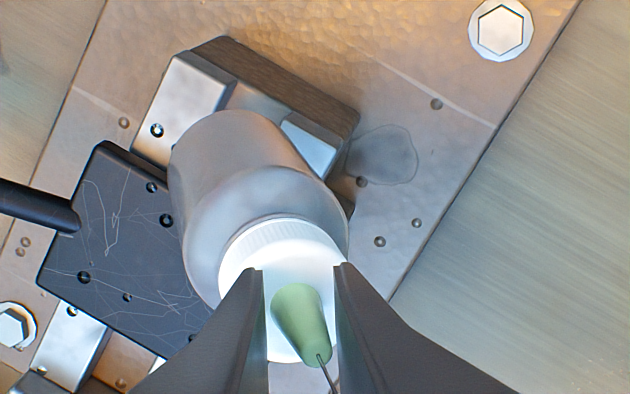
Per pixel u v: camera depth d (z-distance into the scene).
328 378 0.116
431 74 0.256
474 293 0.284
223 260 0.144
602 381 0.285
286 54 0.263
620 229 0.269
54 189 0.292
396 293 0.290
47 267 0.240
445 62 0.254
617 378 0.284
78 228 0.234
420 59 0.256
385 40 0.256
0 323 0.307
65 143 0.286
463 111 0.258
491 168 0.271
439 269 0.284
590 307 0.278
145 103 0.277
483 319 0.287
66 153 0.287
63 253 0.238
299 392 0.298
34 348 0.314
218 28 0.264
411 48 0.255
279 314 0.132
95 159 0.227
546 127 0.264
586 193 0.267
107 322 0.242
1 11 0.286
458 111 0.258
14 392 0.256
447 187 0.266
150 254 0.233
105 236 0.234
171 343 0.240
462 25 0.250
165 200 0.227
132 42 0.271
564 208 0.270
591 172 0.265
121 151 0.230
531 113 0.263
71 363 0.262
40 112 0.295
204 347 0.102
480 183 0.273
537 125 0.264
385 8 0.253
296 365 0.295
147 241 0.232
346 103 0.264
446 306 0.288
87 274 0.239
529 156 0.267
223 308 0.114
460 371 0.092
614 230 0.269
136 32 0.270
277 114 0.237
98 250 0.236
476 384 0.089
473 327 0.288
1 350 0.317
